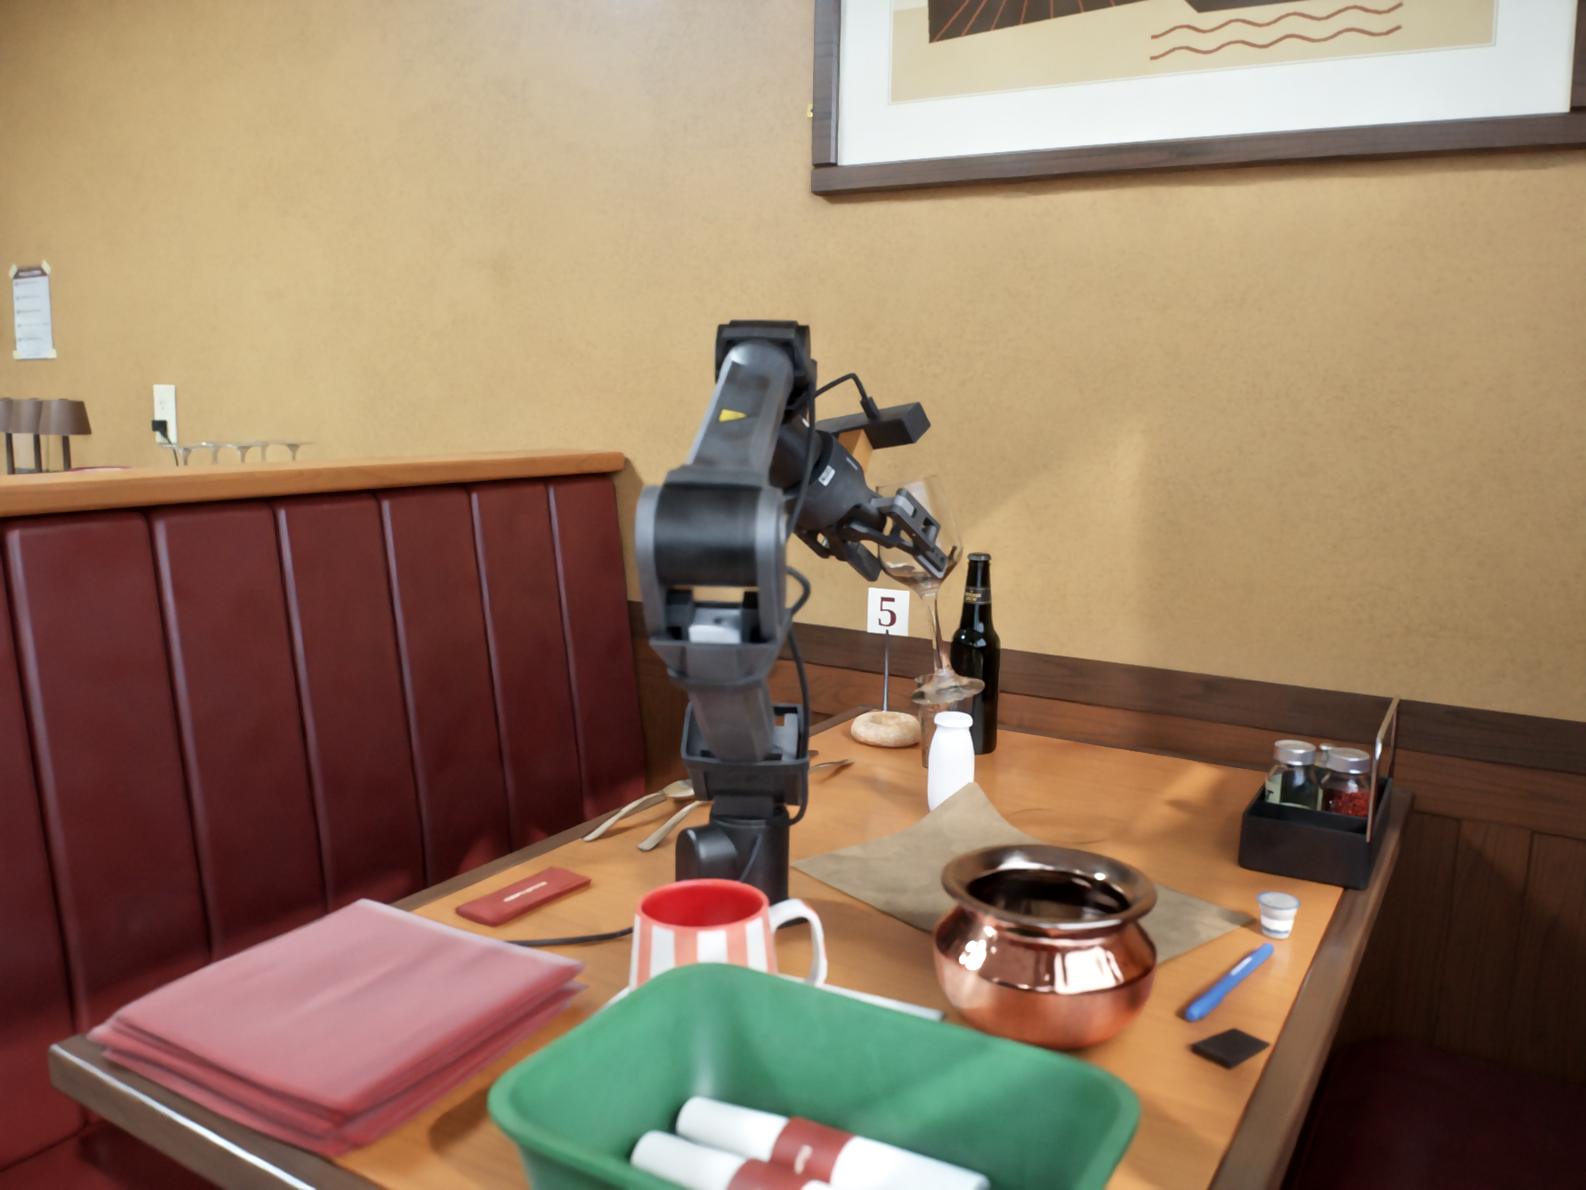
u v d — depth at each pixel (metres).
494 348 1.994
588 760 1.801
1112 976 0.764
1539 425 1.258
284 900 1.366
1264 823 1.095
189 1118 0.698
